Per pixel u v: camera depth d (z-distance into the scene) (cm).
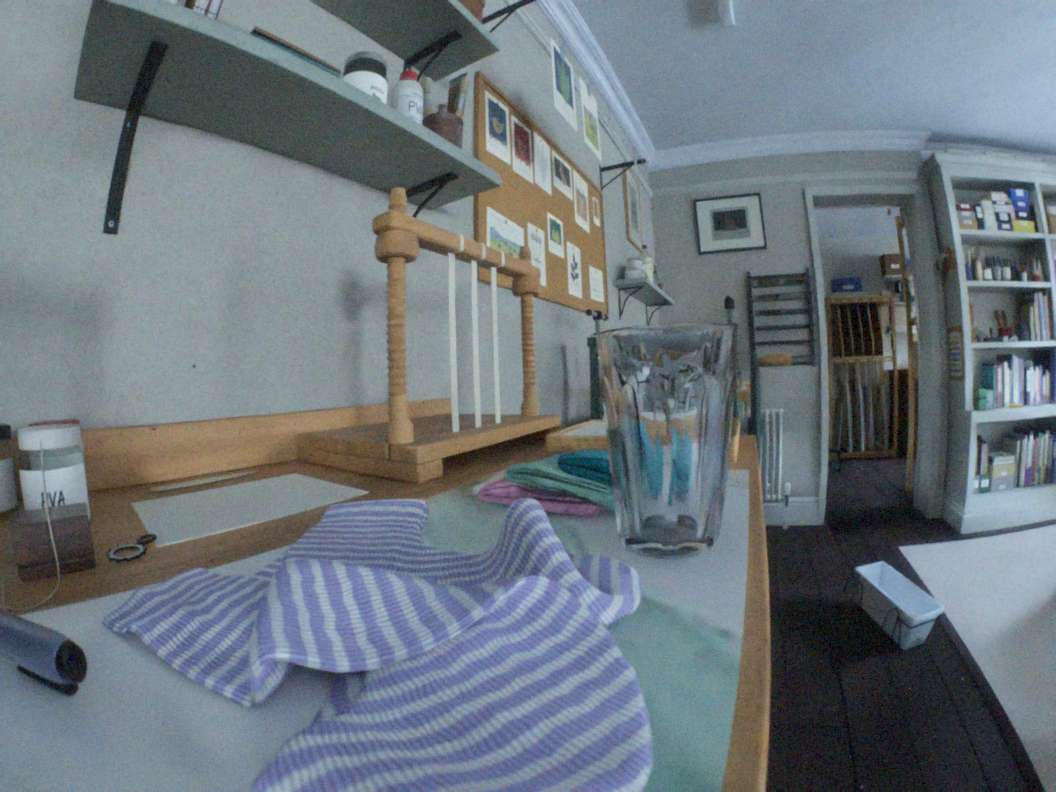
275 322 55.8
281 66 36.0
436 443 44.1
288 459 53.0
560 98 99.4
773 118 222.6
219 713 8.4
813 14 128.8
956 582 123.6
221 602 13.7
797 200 246.3
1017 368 150.4
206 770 6.1
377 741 8.0
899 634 105.0
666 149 280.5
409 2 61.2
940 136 182.1
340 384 67.2
